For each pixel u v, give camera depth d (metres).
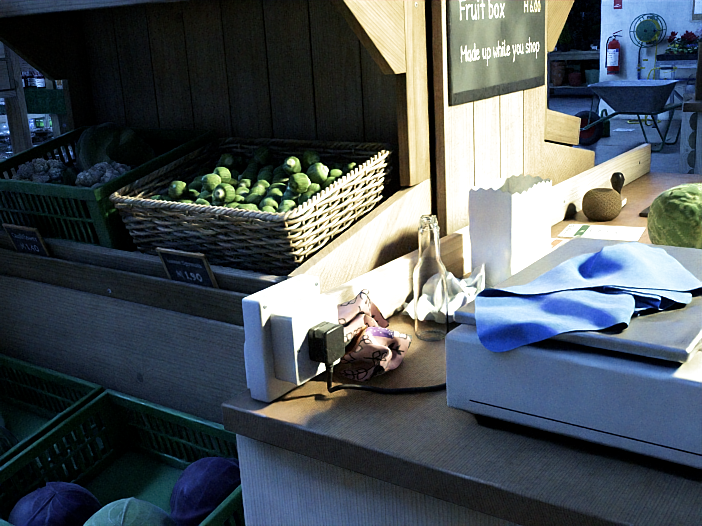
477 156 1.449
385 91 1.376
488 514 0.774
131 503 1.139
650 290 0.843
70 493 1.206
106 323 1.431
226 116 1.604
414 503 0.851
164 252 1.270
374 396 0.956
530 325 0.810
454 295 1.220
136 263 1.354
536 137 1.645
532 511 0.743
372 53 1.225
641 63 9.824
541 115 1.652
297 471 0.944
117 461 1.443
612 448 0.811
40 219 1.513
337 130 1.455
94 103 1.829
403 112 1.300
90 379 1.505
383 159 1.319
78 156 1.616
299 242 1.181
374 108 1.398
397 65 1.256
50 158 4.624
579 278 0.888
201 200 1.314
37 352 1.590
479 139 1.448
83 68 1.801
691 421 0.728
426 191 1.369
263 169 1.403
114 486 1.381
